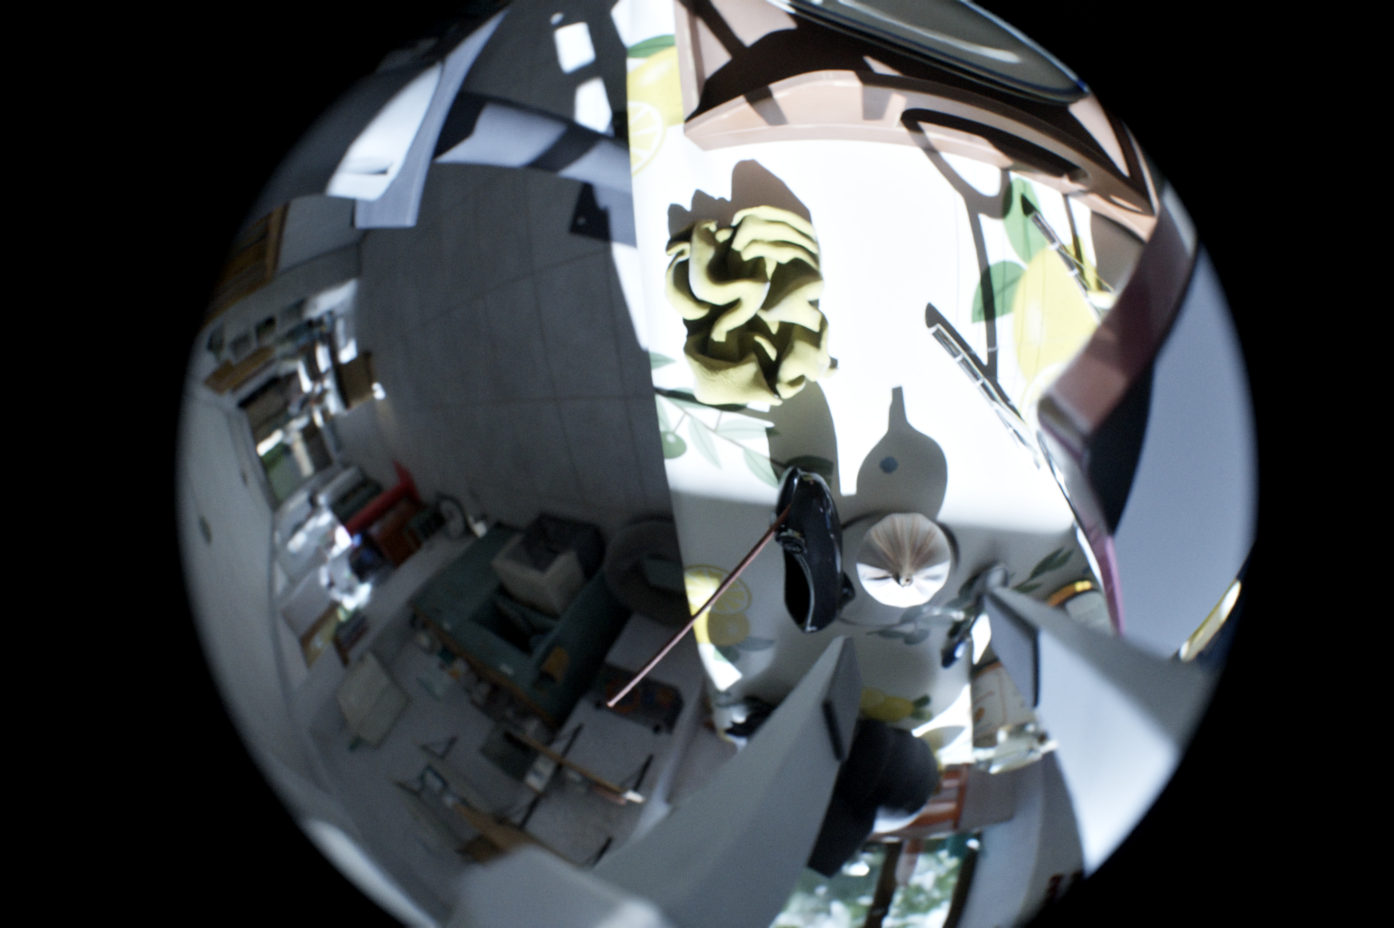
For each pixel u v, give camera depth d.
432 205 0.844
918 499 0.178
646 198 0.136
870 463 0.178
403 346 1.393
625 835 0.670
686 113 0.087
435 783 0.680
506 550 1.375
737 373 0.143
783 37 0.054
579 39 0.332
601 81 0.486
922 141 0.074
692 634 1.444
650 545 1.270
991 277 0.105
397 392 1.656
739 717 0.433
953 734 0.323
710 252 0.128
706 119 0.082
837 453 0.182
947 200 0.093
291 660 0.782
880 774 0.224
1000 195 0.078
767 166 0.112
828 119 0.075
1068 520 0.142
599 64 0.433
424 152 0.129
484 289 1.037
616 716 1.096
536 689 1.037
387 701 0.962
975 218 0.092
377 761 0.690
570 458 1.350
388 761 0.731
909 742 0.253
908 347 0.140
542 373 1.168
